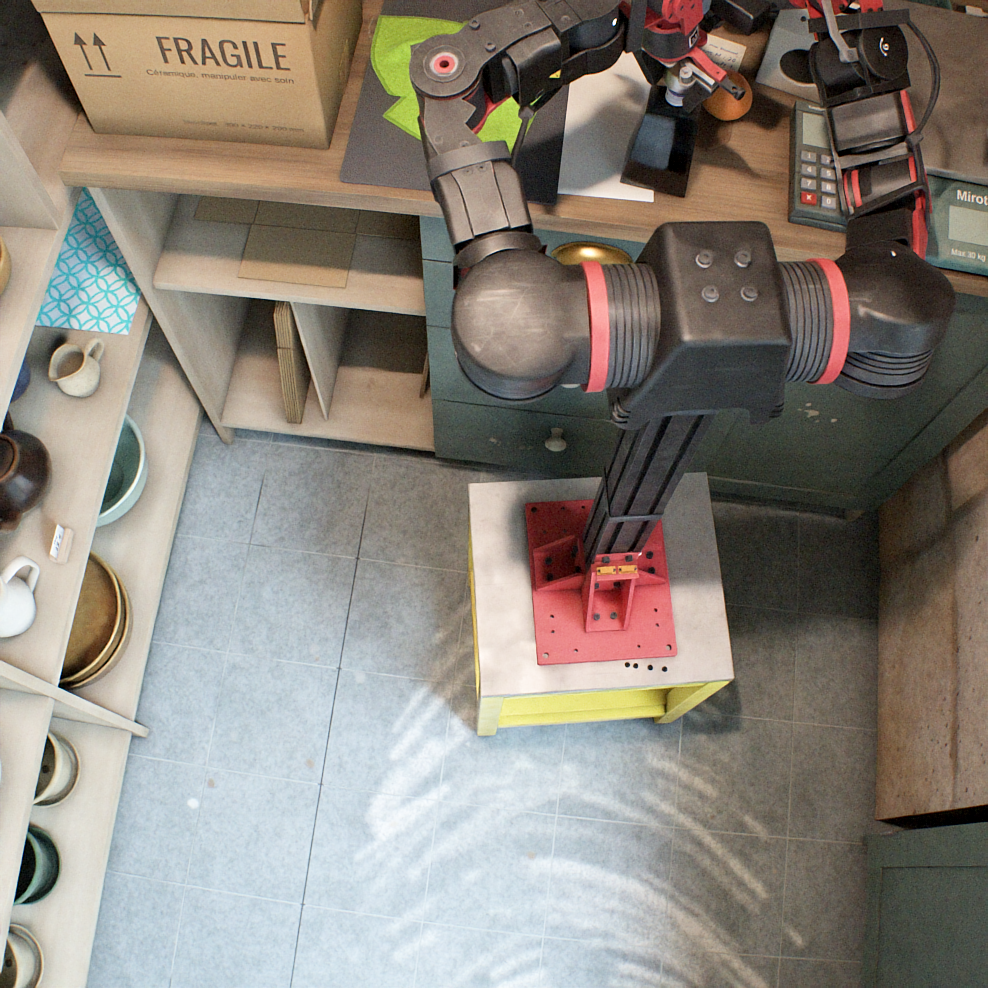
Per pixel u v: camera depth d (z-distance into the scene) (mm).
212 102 1077
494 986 1675
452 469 2001
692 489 1495
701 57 892
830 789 1810
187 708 1821
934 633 1655
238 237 1479
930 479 1751
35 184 1129
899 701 1763
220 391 1875
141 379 1925
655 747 1828
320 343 1745
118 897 1699
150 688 1831
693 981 1687
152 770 1779
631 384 779
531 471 2005
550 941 1705
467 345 737
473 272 745
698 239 737
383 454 2007
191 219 1489
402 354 1963
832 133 916
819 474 1760
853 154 927
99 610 1711
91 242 1611
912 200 905
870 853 1685
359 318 1988
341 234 1482
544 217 1125
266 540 1938
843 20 871
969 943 1285
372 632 1884
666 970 1692
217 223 1487
